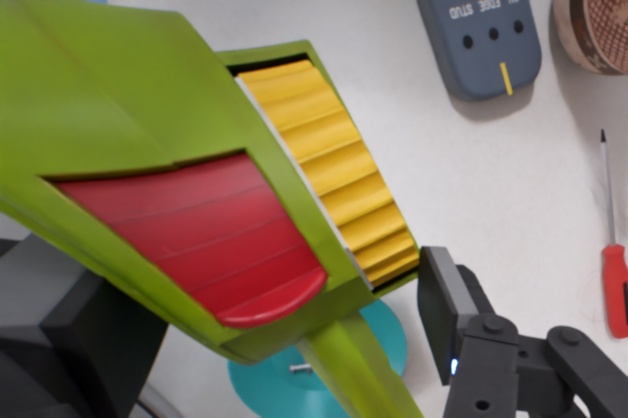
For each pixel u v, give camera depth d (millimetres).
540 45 325
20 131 81
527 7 310
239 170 88
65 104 82
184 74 88
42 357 76
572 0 304
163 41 90
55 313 78
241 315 92
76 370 80
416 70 312
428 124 327
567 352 103
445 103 329
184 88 87
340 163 102
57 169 81
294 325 109
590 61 330
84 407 83
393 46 301
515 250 399
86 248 82
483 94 314
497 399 78
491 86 314
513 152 369
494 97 322
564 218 416
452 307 107
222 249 89
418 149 329
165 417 291
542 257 416
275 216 91
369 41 293
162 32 91
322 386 344
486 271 390
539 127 374
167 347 292
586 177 414
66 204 81
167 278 85
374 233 110
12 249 87
